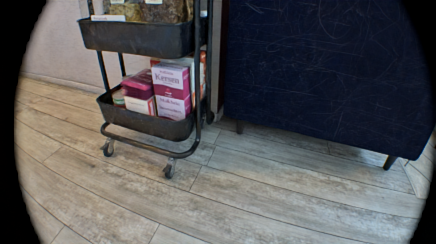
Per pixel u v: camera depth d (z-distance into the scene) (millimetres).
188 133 664
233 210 606
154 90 617
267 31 609
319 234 552
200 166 747
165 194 635
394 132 633
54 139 798
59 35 1042
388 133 643
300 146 889
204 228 552
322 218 596
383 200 655
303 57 615
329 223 582
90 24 511
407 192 683
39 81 1307
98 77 1113
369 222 582
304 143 910
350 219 593
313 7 534
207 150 824
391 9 461
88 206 566
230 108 799
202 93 751
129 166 719
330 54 583
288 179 724
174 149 815
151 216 567
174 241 514
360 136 685
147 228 536
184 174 710
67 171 665
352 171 775
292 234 551
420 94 538
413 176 750
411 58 501
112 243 488
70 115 961
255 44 641
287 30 589
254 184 695
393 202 646
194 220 570
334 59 586
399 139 638
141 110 635
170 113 647
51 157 709
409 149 644
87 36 537
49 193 577
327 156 844
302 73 641
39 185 593
